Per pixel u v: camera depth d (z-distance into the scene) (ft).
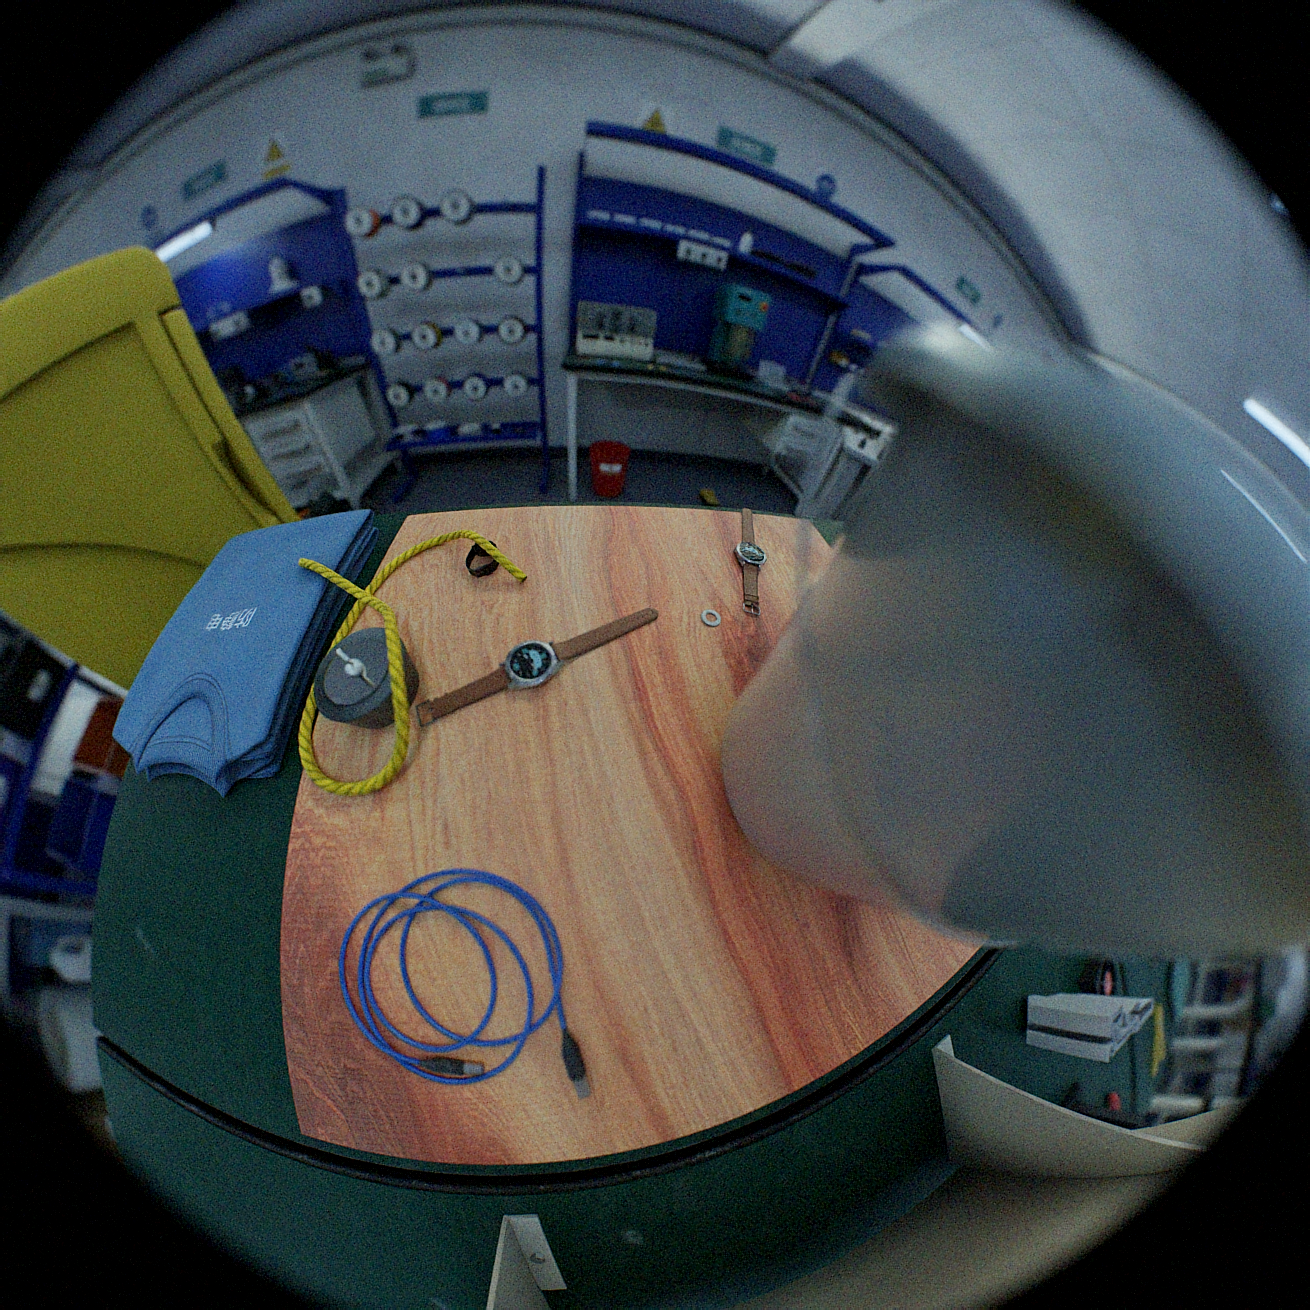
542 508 1.349
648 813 0.692
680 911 0.564
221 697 0.485
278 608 0.682
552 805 0.665
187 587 0.950
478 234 2.846
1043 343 4.260
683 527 1.422
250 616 0.636
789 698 0.429
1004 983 0.398
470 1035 0.319
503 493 5.703
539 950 0.471
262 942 0.280
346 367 3.579
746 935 0.541
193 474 0.817
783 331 5.035
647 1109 0.279
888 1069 0.310
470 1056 0.297
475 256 3.139
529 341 4.683
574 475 5.257
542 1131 0.217
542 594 1.042
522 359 4.942
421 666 0.804
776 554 1.427
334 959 0.331
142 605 0.655
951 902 0.187
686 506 1.561
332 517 0.944
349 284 2.609
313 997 0.259
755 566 1.298
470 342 3.698
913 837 0.215
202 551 1.003
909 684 0.216
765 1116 0.270
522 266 2.963
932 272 3.597
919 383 0.205
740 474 8.013
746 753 0.582
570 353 4.305
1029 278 2.851
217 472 0.973
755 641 1.073
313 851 0.451
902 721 0.223
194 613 0.569
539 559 1.143
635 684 0.899
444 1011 0.344
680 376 4.024
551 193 2.573
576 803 0.679
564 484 6.193
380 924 0.414
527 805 0.654
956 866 0.174
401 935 0.416
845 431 3.073
